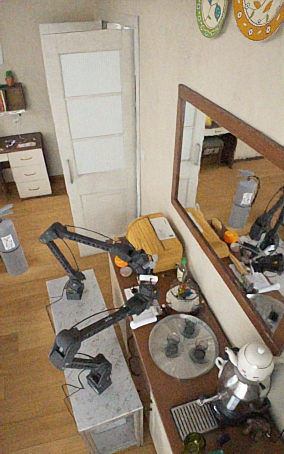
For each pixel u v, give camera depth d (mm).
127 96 2380
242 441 1205
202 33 1192
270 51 891
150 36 1841
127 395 1490
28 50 3447
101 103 2365
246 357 1025
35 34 3359
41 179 4003
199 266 1806
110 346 1695
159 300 1781
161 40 1691
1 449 1869
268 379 1100
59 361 1132
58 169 4530
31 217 3848
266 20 852
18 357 2396
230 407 1146
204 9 1159
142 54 2059
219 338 1594
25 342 2502
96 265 3193
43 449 1878
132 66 2250
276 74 895
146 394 1681
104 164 2696
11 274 3067
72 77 2181
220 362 1491
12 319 2675
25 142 3811
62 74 2143
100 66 2194
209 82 1293
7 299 2845
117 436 1835
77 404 1451
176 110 1696
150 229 2026
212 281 1666
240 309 1421
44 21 3301
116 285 2152
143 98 2237
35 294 2894
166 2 1508
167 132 1896
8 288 2949
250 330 1367
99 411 1428
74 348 1122
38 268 3159
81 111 2355
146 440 1943
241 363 1033
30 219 3815
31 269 3147
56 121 2326
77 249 3386
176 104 1680
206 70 1295
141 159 2623
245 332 1416
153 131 2160
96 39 2053
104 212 3005
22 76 3613
